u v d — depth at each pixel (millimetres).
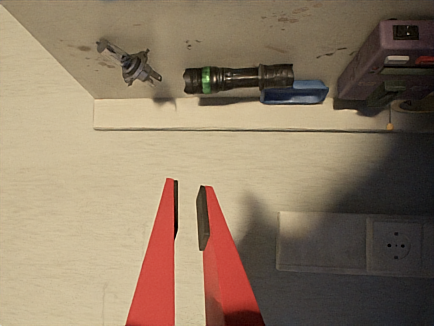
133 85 631
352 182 637
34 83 783
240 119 651
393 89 439
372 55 392
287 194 658
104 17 424
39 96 778
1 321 746
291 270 615
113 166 729
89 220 729
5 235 762
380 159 630
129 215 713
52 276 733
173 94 663
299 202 652
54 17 429
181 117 673
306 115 628
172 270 123
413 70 406
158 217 146
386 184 624
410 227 570
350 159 641
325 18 393
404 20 365
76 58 537
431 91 463
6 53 805
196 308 671
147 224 705
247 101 651
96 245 721
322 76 543
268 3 376
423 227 566
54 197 748
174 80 599
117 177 726
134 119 690
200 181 692
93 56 528
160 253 129
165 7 397
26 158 770
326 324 622
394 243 576
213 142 694
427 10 357
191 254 682
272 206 661
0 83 801
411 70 406
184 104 674
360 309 613
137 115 690
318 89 548
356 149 640
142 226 706
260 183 669
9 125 786
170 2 387
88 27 448
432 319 587
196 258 680
